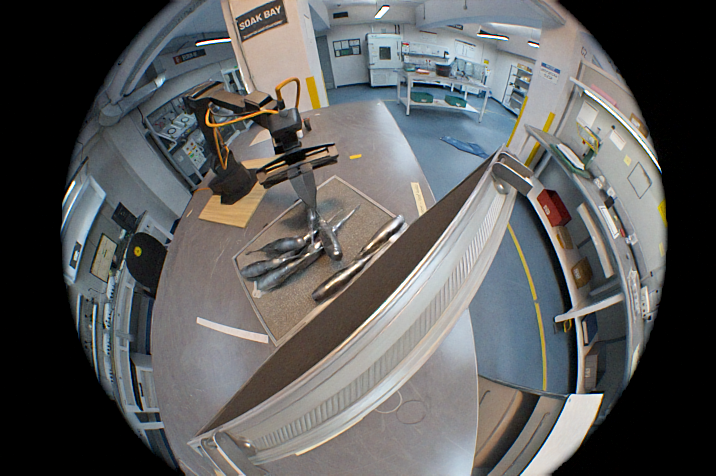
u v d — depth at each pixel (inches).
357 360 1.98
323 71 154.97
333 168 22.03
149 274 24.12
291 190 20.60
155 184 45.57
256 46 19.07
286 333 10.08
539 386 19.56
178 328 11.19
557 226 40.87
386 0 57.76
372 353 2.05
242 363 10.25
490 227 3.01
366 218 14.59
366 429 7.38
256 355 10.81
